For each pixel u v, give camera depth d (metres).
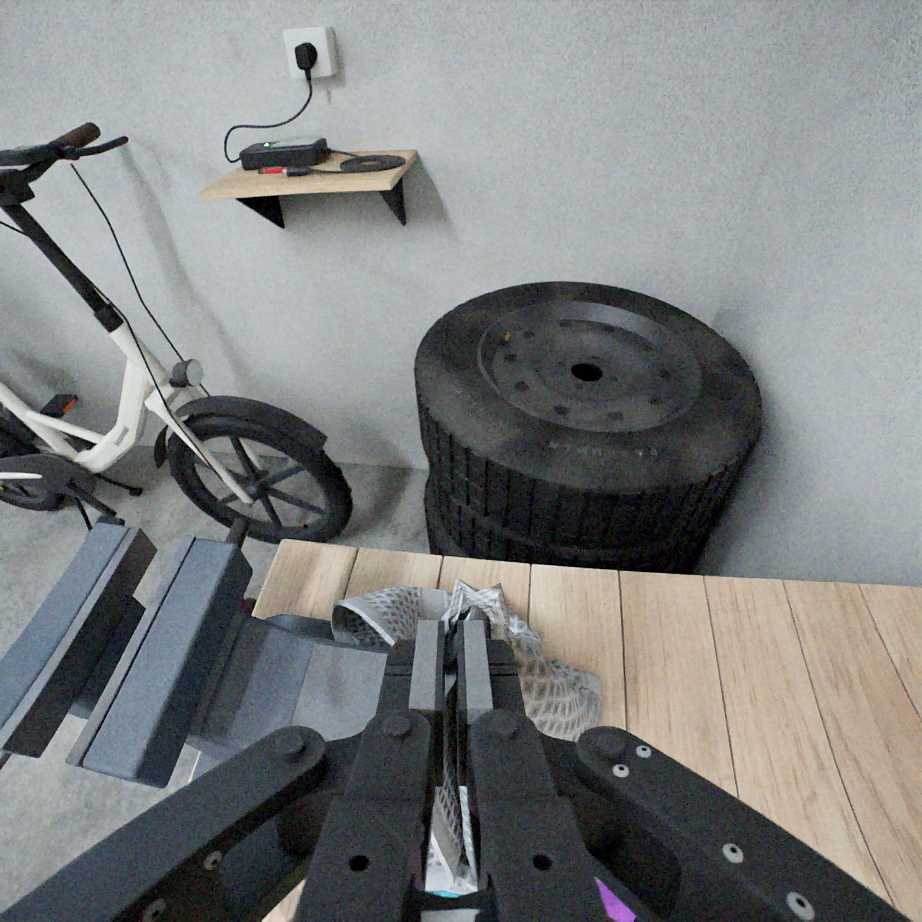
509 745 0.081
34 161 0.773
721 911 0.058
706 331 0.918
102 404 1.682
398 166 0.861
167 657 0.214
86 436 1.229
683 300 1.129
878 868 0.240
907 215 0.518
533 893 0.050
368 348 1.364
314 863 0.054
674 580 0.377
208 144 0.992
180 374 1.000
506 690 0.103
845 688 0.306
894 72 0.553
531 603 0.370
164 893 0.056
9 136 1.017
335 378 1.458
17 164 0.763
